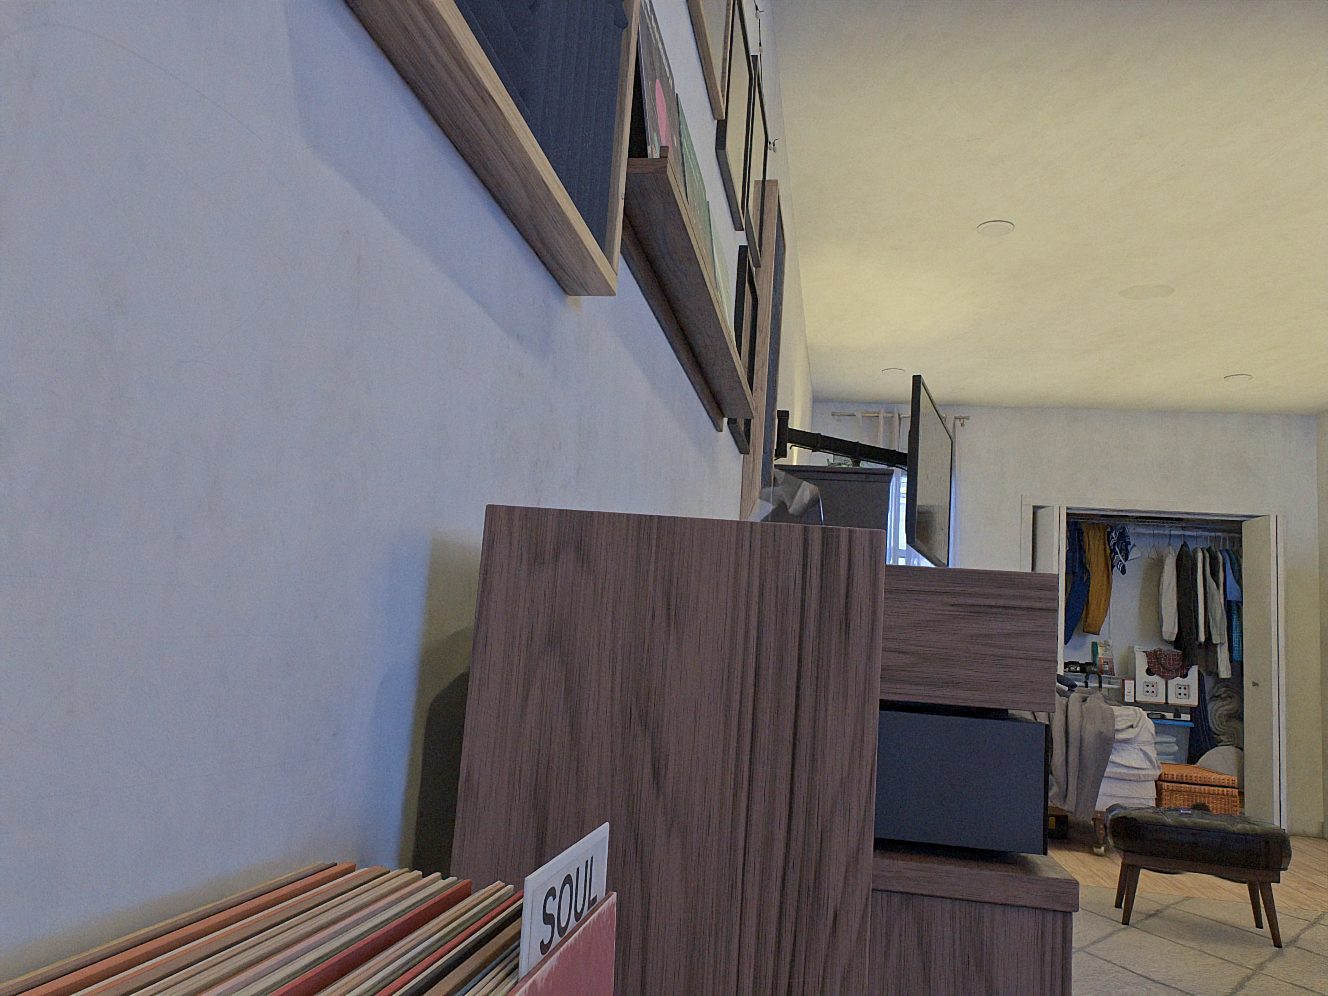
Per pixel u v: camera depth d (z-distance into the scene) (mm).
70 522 374
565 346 1001
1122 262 4513
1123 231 4202
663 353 1515
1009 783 872
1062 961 821
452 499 734
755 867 593
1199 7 2782
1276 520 6446
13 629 350
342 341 566
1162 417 6911
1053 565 6638
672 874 595
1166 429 6895
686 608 617
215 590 462
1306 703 6489
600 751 607
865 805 594
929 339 5770
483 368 783
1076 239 4312
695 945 588
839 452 3581
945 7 2862
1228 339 5406
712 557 620
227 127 455
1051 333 5517
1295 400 6437
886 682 903
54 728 371
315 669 553
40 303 355
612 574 622
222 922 375
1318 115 3258
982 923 836
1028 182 3843
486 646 620
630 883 595
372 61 585
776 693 606
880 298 5180
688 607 617
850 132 3576
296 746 538
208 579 457
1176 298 4887
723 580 618
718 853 595
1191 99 3221
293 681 532
